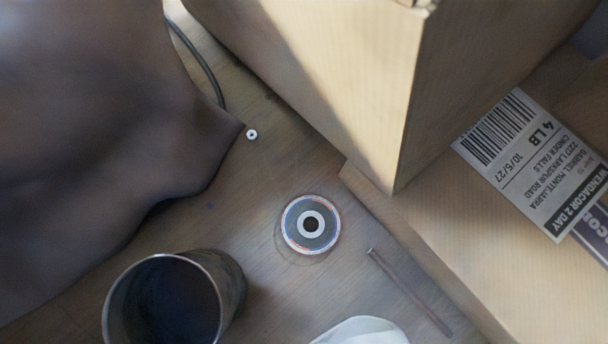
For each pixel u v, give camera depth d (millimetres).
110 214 348
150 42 269
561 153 313
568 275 295
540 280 294
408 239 347
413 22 114
